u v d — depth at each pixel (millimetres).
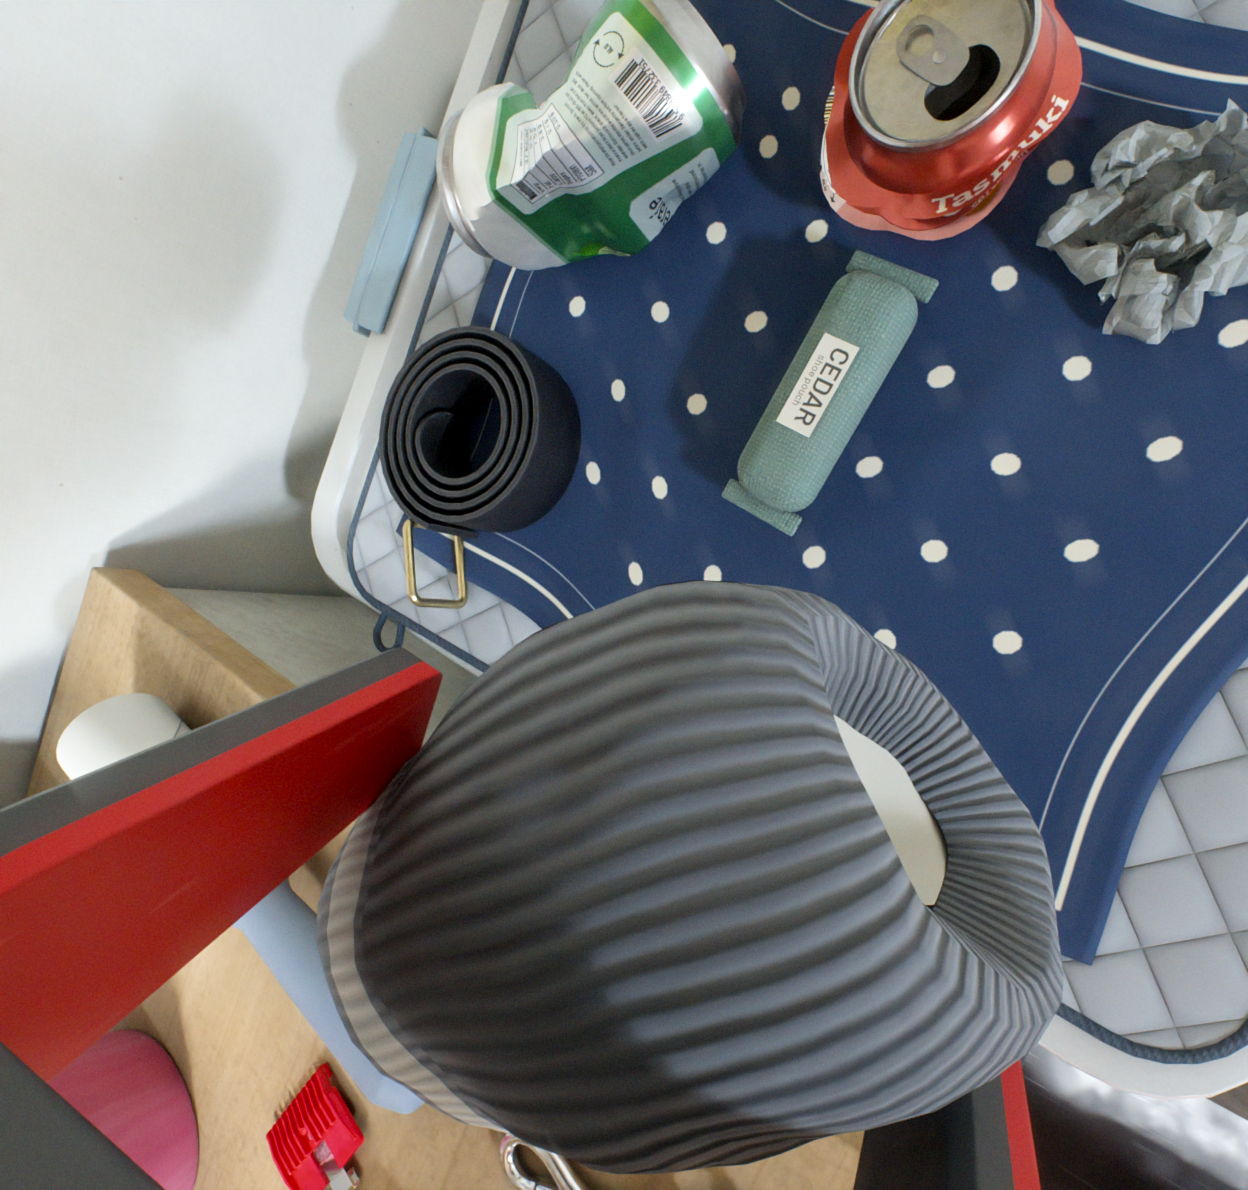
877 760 83
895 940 55
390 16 396
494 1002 73
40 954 60
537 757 74
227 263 379
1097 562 238
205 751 71
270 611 442
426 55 421
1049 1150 754
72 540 373
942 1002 56
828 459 258
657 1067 65
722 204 296
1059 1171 749
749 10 293
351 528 380
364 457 394
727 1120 65
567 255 308
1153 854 230
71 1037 69
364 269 382
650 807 64
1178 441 229
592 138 250
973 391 254
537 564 330
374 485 375
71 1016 68
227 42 340
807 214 281
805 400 255
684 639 68
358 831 101
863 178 250
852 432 260
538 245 300
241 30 342
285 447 451
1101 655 237
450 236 356
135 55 314
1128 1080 237
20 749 395
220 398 405
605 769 67
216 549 441
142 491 392
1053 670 242
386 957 84
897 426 265
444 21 422
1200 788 226
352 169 413
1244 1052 224
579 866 68
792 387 258
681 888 62
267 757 74
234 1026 320
